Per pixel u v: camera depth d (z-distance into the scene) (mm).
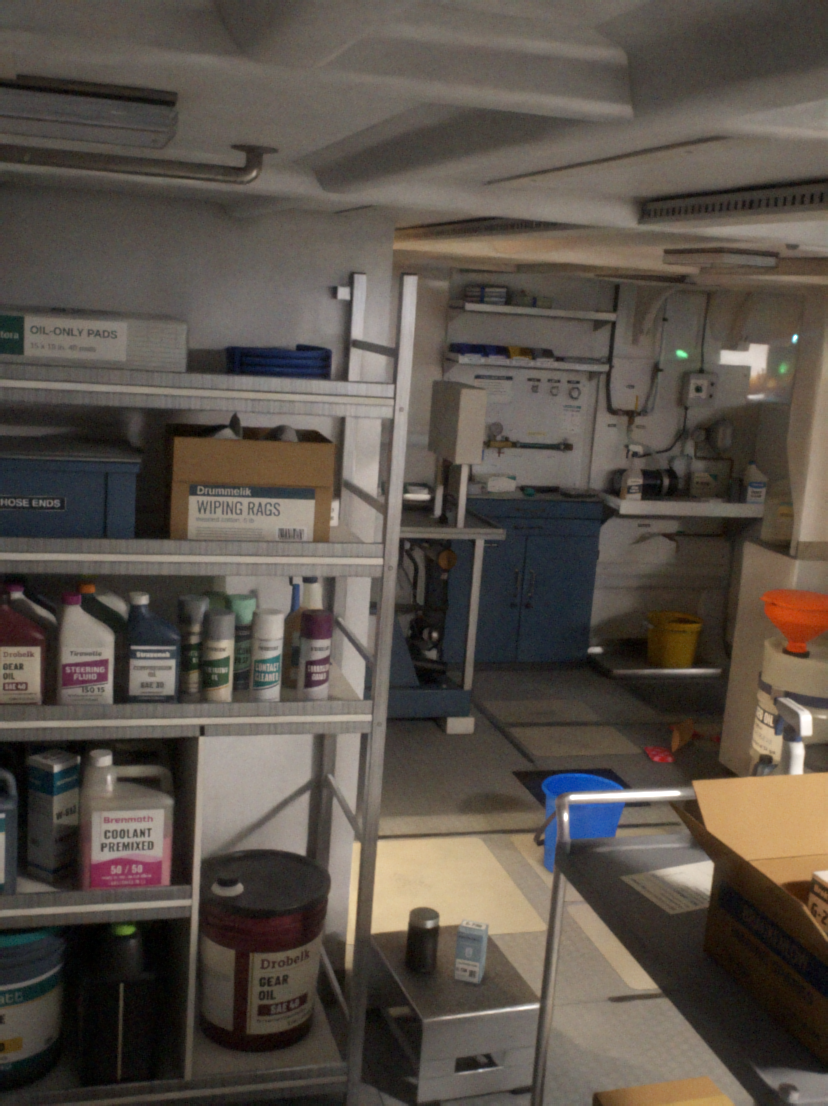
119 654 2619
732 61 720
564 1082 3012
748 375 6636
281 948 2816
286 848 3155
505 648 6249
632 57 828
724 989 1839
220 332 2850
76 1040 2865
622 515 6614
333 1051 2895
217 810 3086
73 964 3072
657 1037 3227
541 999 2301
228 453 2517
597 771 5046
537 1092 2330
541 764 5085
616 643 6781
